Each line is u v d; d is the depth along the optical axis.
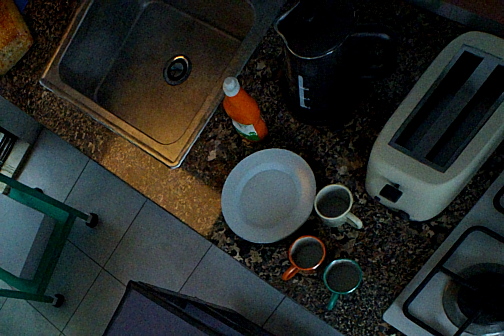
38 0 1.342
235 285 2.014
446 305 0.910
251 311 1.983
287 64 0.899
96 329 2.296
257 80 1.079
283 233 1.015
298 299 1.033
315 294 1.019
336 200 0.999
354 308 0.986
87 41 1.330
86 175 2.334
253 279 1.982
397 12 0.962
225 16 1.212
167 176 1.168
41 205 2.175
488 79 0.755
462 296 0.882
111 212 2.271
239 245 1.090
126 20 1.379
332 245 1.006
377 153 0.803
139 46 1.396
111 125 1.232
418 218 0.911
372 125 0.978
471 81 0.746
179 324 0.997
